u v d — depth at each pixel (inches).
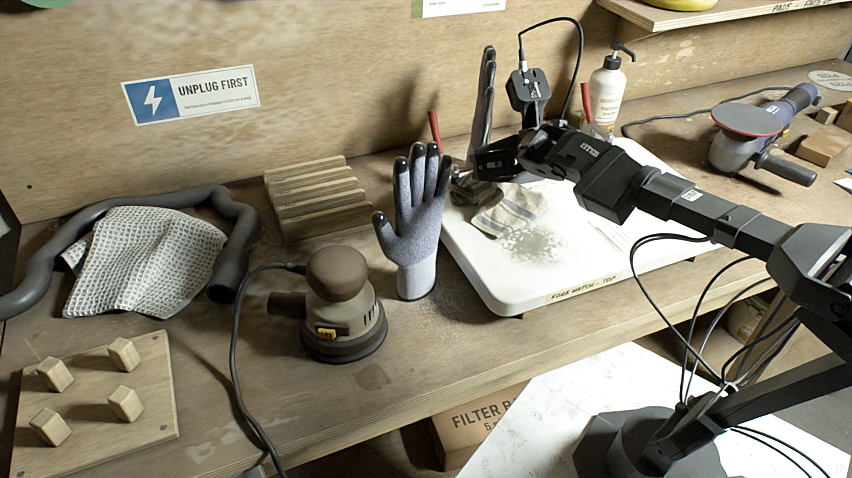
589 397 34.06
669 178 22.28
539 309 31.28
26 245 34.97
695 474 27.11
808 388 20.14
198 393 27.16
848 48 61.97
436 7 38.53
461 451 49.39
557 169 24.79
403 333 30.30
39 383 26.83
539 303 30.16
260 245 35.48
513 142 28.68
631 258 26.31
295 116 39.35
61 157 34.71
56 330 29.91
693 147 45.93
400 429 54.28
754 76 56.90
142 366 27.71
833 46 59.31
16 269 33.34
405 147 44.88
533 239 32.97
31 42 30.38
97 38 31.52
